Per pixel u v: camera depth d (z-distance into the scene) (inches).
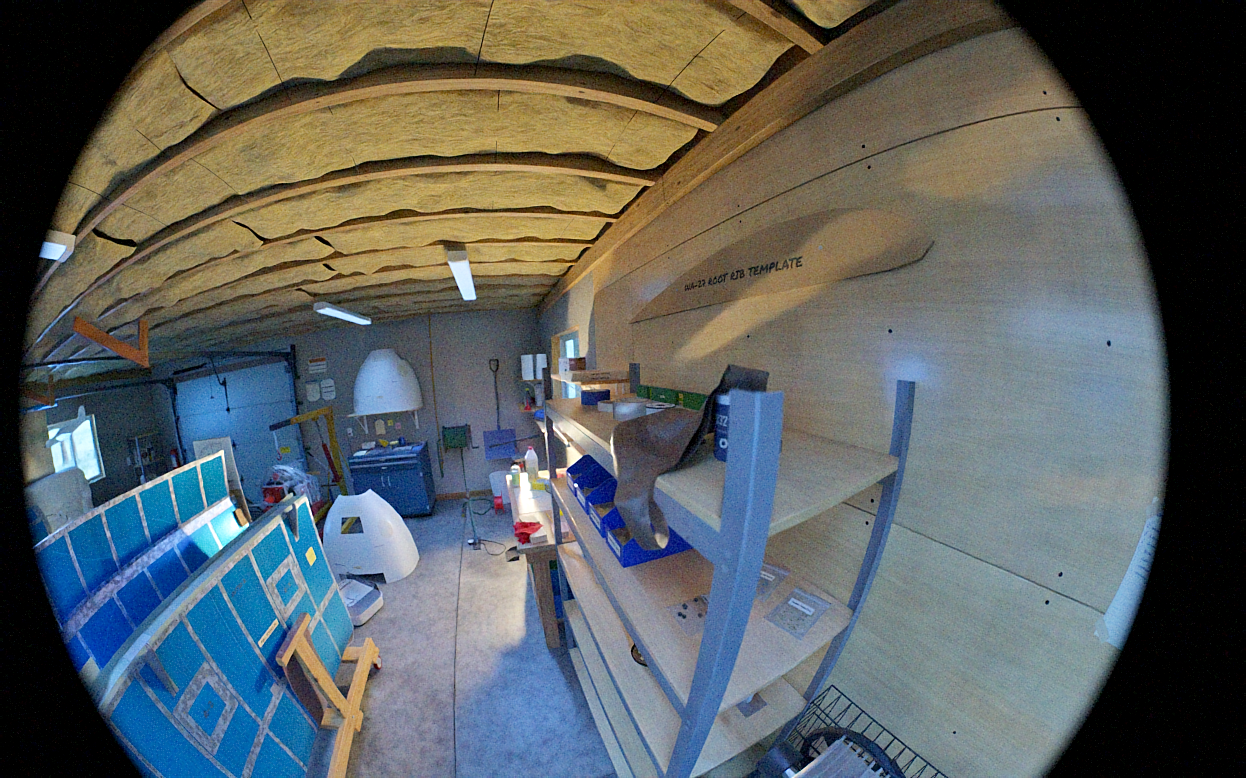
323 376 134.13
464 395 161.23
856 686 17.13
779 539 29.06
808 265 22.38
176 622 11.64
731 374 18.47
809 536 25.27
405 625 73.78
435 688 54.60
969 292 10.51
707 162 29.87
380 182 32.53
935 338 13.50
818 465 17.52
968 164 7.47
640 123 28.19
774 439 10.71
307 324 111.48
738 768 23.88
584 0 11.51
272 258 41.42
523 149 32.72
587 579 49.41
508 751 41.46
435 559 109.85
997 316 8.99
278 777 12.72
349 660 50.81
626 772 34.56
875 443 18.91
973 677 7.60
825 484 14.68
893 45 6.62
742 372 18.92
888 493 17.63
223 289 44.53
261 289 54.82
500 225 55.47
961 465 12.20
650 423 25.02
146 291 23.38
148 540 17.08
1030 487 7.33
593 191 43.52
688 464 19.93
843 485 14.19
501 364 164.91
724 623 11.98
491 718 49.00
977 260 9.40
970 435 11.60
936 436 14.04
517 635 75.57
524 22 13.72
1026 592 6.14
